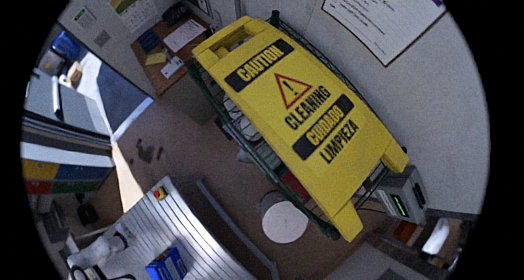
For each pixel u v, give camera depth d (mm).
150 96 1797
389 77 325
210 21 977
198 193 1768
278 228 1148
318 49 484
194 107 1429
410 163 420
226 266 916
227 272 910
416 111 302
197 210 1742
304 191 724
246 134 658
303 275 1608
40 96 628
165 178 991
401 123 378
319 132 355
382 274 961
